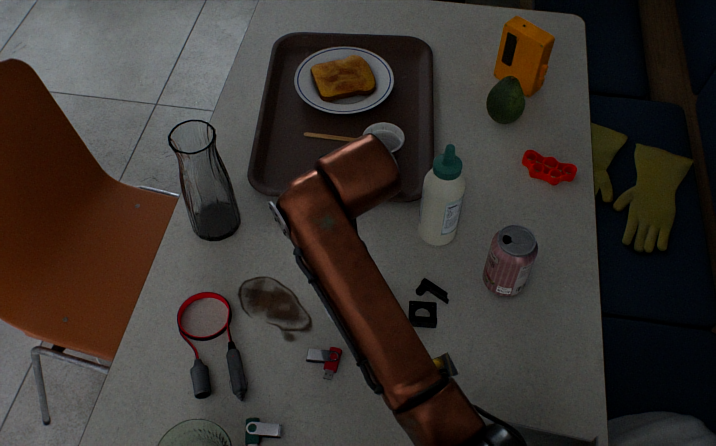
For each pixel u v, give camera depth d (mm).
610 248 1435
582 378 958
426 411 671
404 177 1171
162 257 1078
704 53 1637
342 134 1231
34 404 1706
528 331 1001
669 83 1811
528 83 1269
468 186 1164
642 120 1658
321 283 707
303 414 927
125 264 1426
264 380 956
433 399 674
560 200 1146
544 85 1313
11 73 1266
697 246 1443
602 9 1919
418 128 1240
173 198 1524
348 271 699
